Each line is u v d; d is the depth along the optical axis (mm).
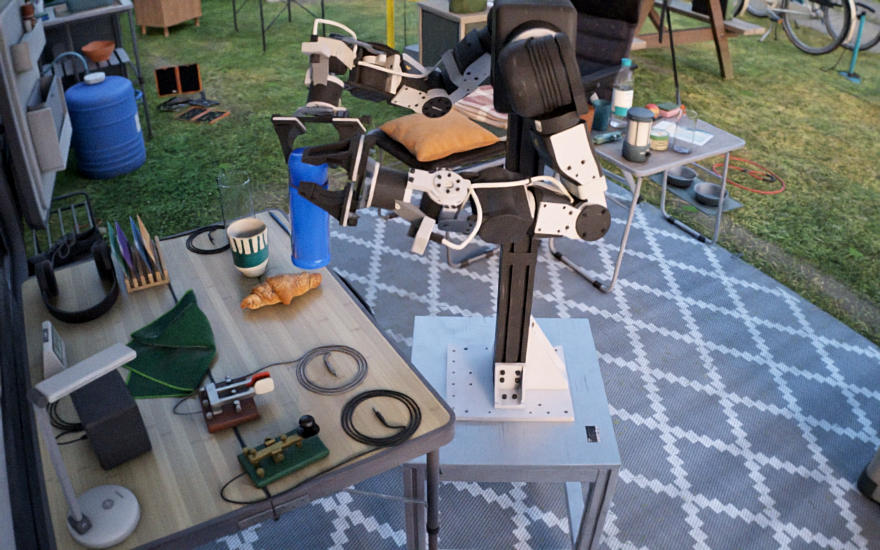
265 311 1278
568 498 1584
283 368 1147
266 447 962
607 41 2706
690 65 4997
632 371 2165
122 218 2997
